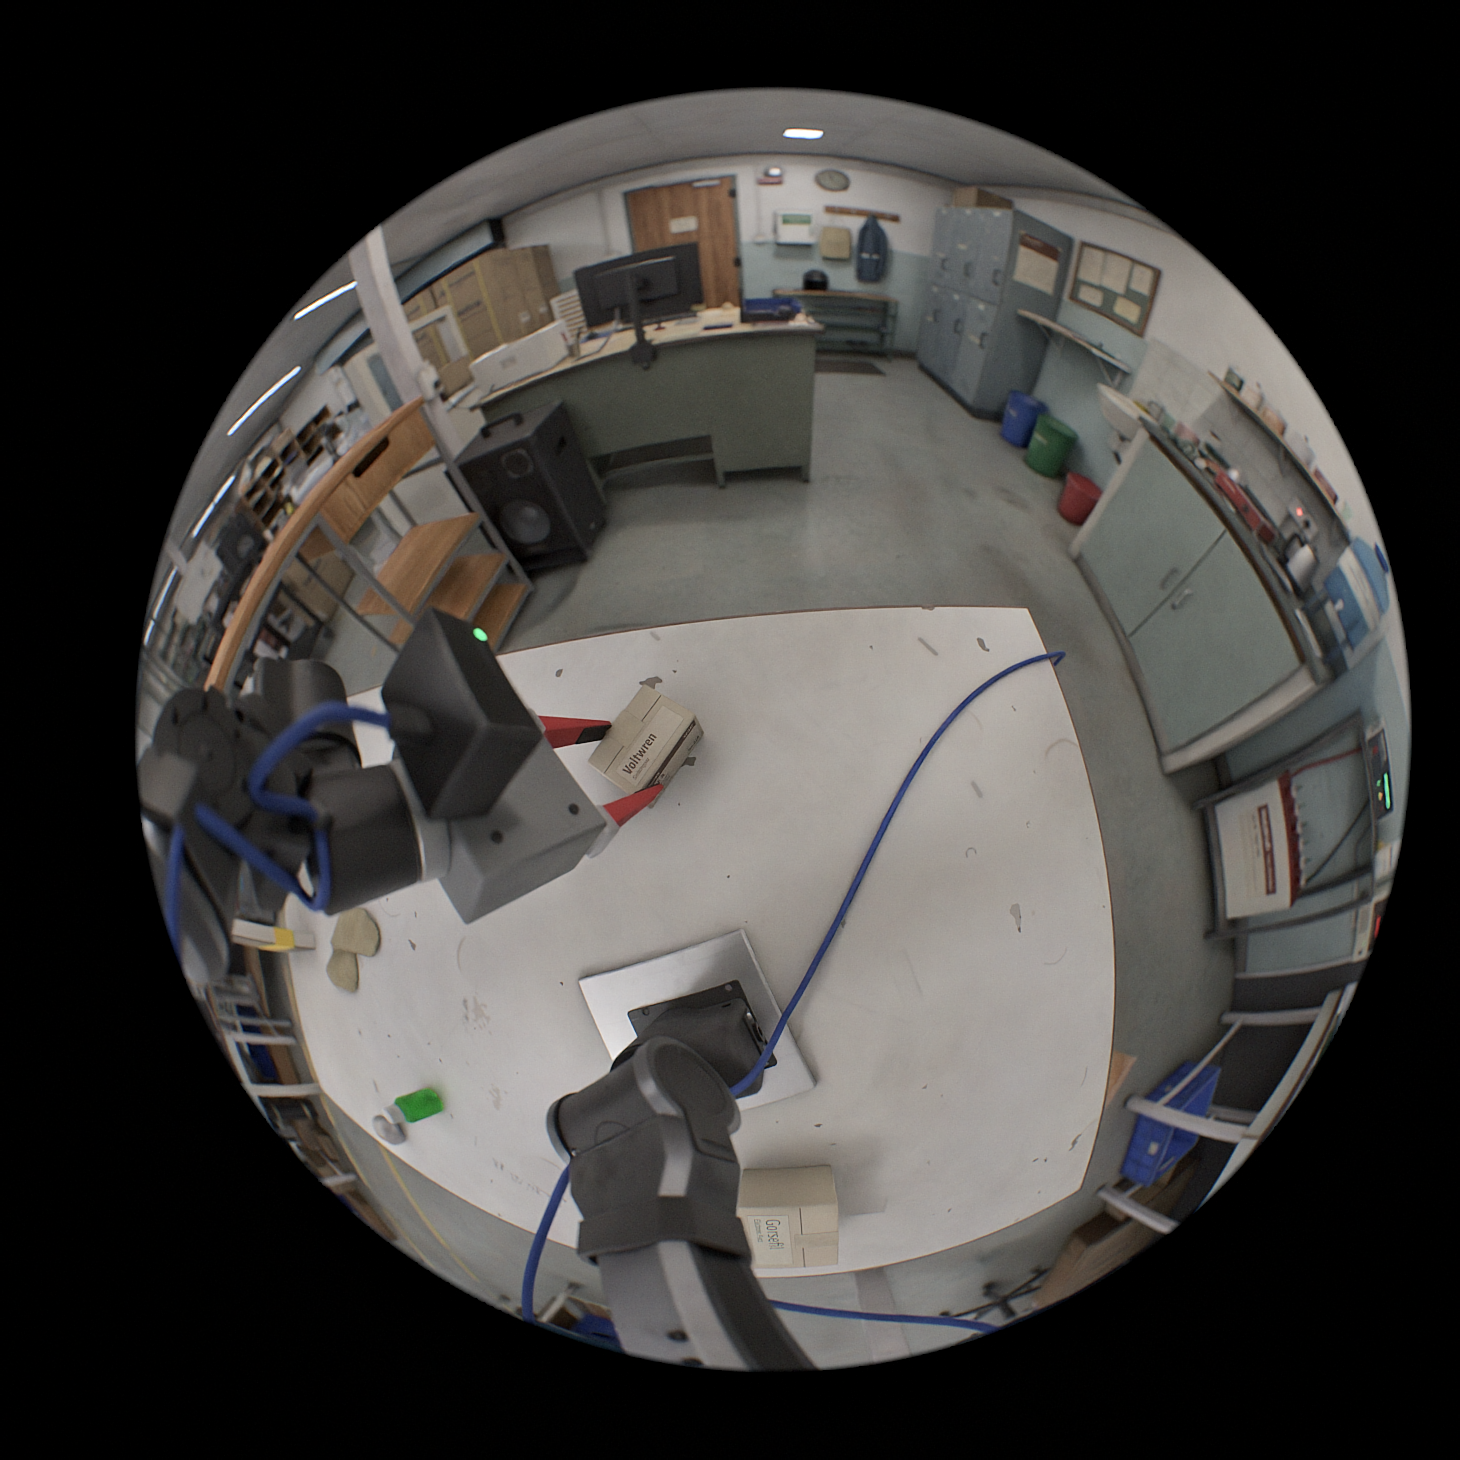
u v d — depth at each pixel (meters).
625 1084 0.119
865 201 0.984
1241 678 0.623
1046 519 1.573
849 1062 0.237
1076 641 1.276
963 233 0.863
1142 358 0.693
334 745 0.097
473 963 0.262
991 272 0.972
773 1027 0.244
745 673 0.366
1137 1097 0.530
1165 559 0.878
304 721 0.051
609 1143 0.095
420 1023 0.226
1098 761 1.090
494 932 0.276
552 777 0.194
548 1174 0.169
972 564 1.416
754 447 1.420
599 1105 0.112
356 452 0.424
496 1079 0.214
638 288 0.736
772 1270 0.118
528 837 0.155
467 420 1.204
